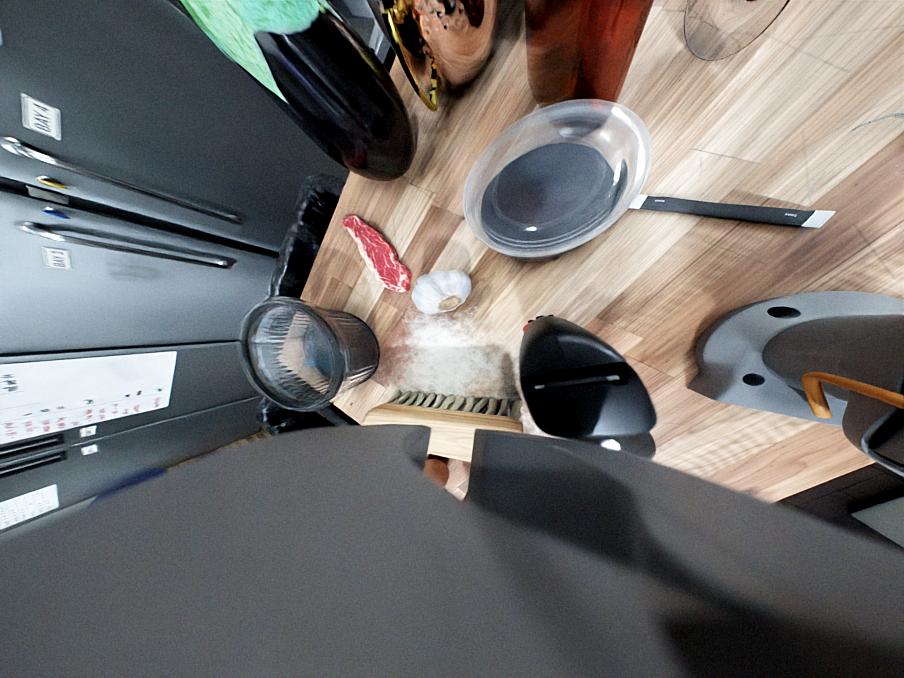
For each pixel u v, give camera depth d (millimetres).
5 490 835
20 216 487
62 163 457
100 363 776
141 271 677
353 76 133
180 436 1250
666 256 159
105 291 653
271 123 659
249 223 787
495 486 55
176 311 812
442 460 267
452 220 211
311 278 295
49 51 403
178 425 1189
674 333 165
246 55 115
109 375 818
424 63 160
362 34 846
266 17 104
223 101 573
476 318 220
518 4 164
